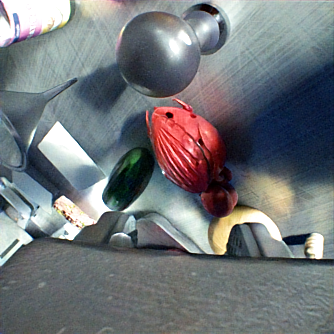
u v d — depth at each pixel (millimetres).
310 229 280
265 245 69
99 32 239
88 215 544
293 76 186
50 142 419
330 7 147
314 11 152
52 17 211
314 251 263
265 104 213
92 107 315
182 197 350
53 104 349
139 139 314
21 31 192
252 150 250
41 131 412
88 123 340
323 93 183
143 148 290
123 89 274
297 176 243
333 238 271
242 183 284
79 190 483
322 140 208
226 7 176
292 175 246
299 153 227
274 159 244
